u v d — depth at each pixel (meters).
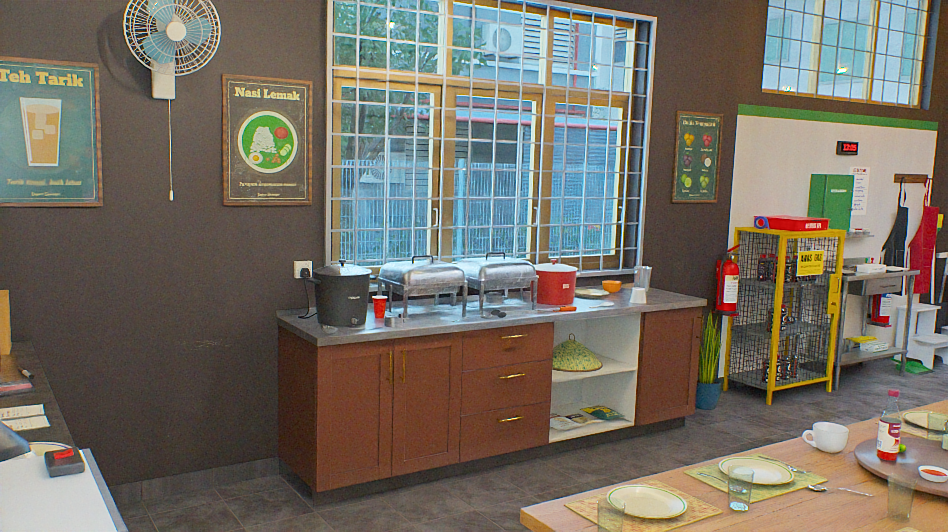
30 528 1.075
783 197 6.292
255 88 3.982
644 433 5.123
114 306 3.768
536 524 2.177
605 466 4.574
